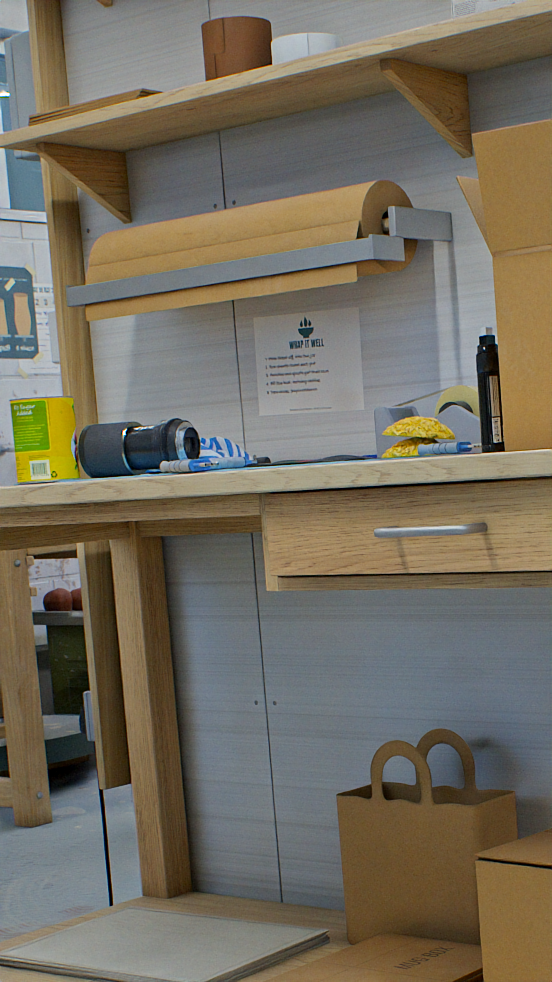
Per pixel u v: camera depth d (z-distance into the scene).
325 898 2.791
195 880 2.962
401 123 2.508
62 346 2.904
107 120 2.574
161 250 2.604
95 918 2.738
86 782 5.202
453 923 2.436
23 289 5.841
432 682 2.607
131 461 2.136
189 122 2.628
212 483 1.922
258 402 2.738
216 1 2.682
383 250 2.362
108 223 2.881
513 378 1.822
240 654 2.832
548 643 2.475
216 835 2.918
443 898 2.440
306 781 2.783
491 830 2.422
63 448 2.138
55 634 5.763
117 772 3.003
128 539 2.849
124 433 2.129
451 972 2.271
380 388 2.593
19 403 2.126
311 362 2.663
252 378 2.739
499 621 2.520
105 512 2.094
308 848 2.799
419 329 2.537
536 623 2.483
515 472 1.685
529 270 1.795
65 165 2.737
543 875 2.004
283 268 2.440
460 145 2.425
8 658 4.534
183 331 2.813
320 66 2.328
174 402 2.846
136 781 2.913
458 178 1.834
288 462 2.213
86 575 2.943
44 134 2.655
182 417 2.839
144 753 2.893
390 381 2.580
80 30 2.862
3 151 5.895
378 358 2.588
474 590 2.539
